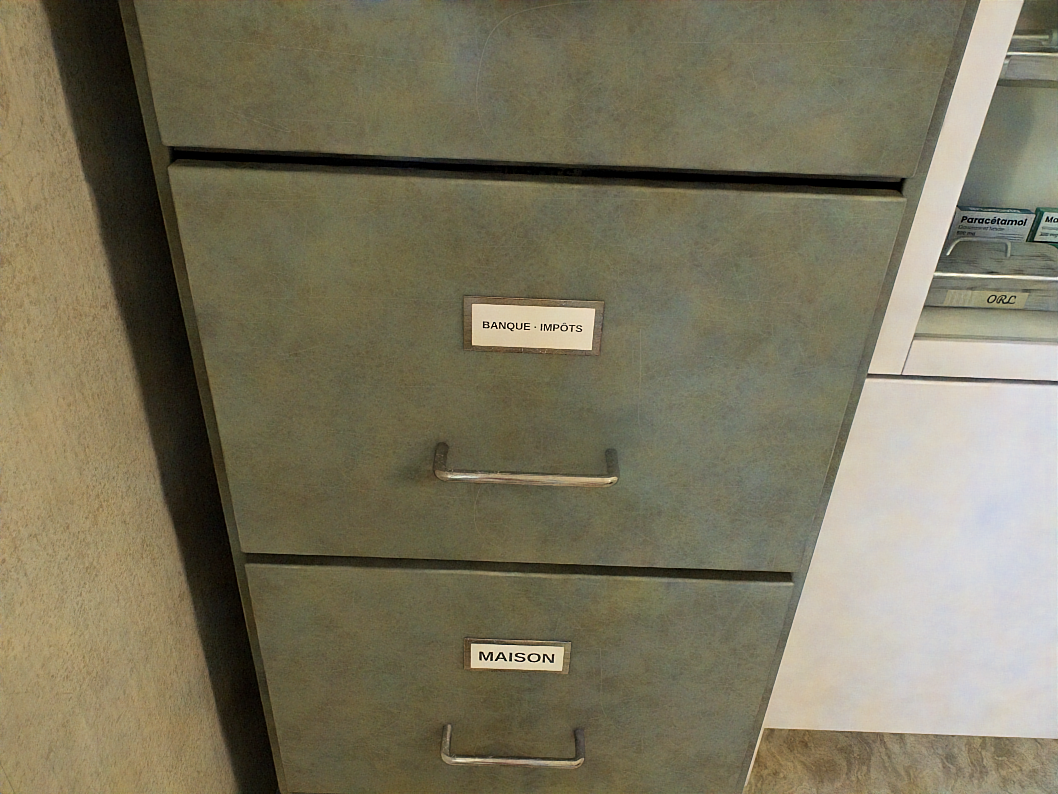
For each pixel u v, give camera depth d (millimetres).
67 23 530
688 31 446
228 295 531
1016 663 1065
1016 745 1327
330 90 463
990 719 1125
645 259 516
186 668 766
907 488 915
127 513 636
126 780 654
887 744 1318
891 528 946
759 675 721
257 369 560
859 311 534
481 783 809
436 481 610
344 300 532
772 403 572
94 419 581
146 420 662
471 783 809
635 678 725
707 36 447
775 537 637
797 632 1038
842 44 449
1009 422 868
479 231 507
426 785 811
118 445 618
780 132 474
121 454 623
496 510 625
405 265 519
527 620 688
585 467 602
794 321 538
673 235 507
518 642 699
